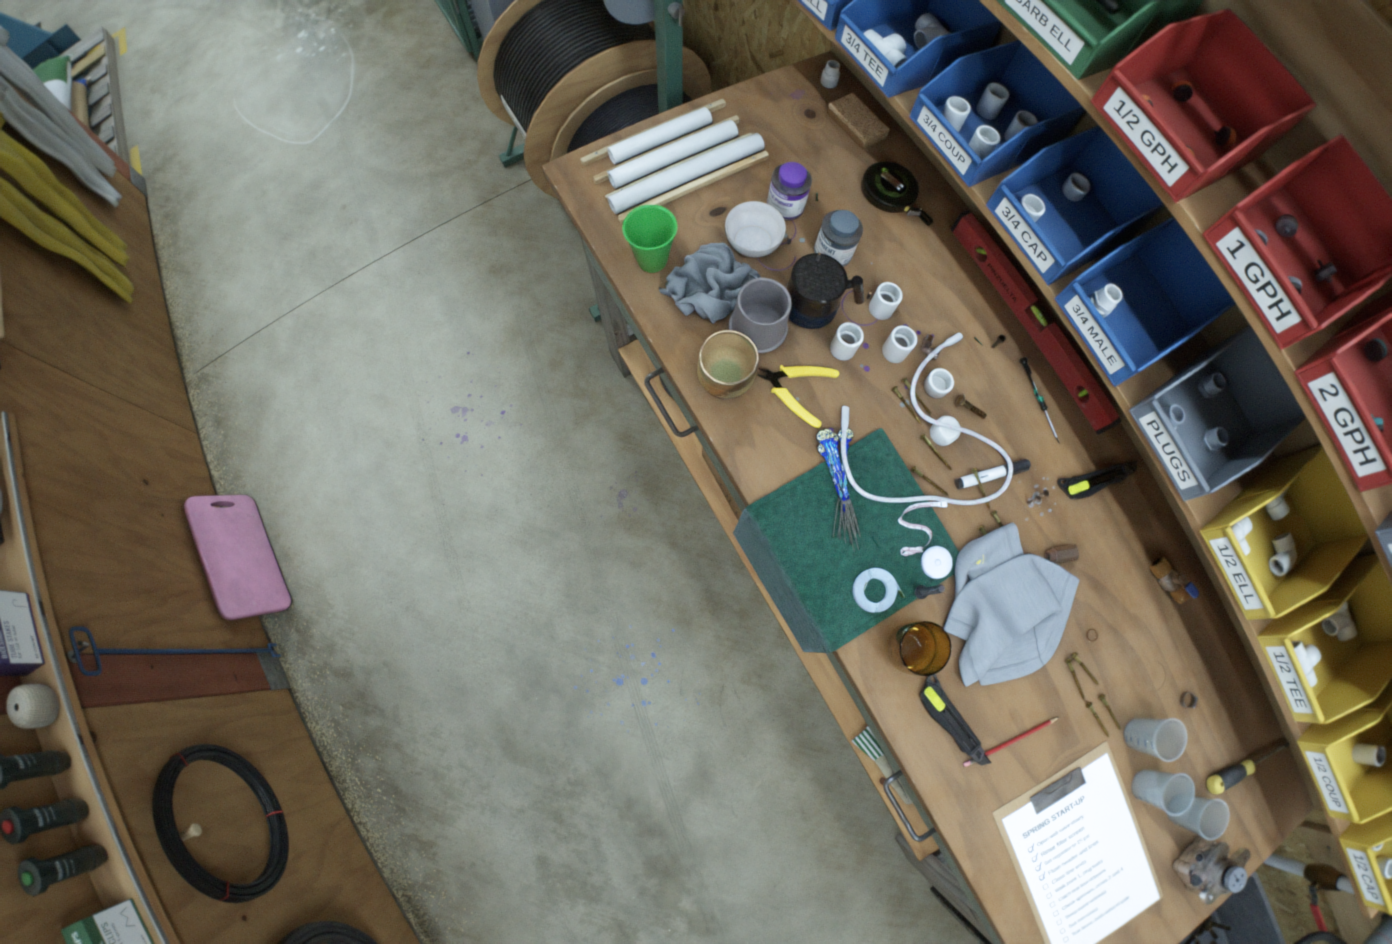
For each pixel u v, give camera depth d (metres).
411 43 2.328
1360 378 0.505
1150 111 0.509
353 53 2.323
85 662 1.053
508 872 1.682
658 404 1.138
